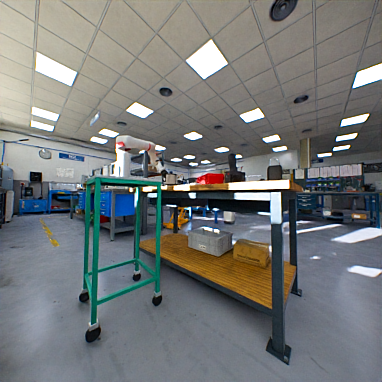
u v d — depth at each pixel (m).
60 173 6.286
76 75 2.999
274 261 0.755
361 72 2.874
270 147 7.433
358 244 2.402
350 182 4.369
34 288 1.223
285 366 0.679
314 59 2.617
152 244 1.680
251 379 0.630
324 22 2.054
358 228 3.591
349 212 7.081
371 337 0.822
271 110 4.191
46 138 5.828
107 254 1.925
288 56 2.560
